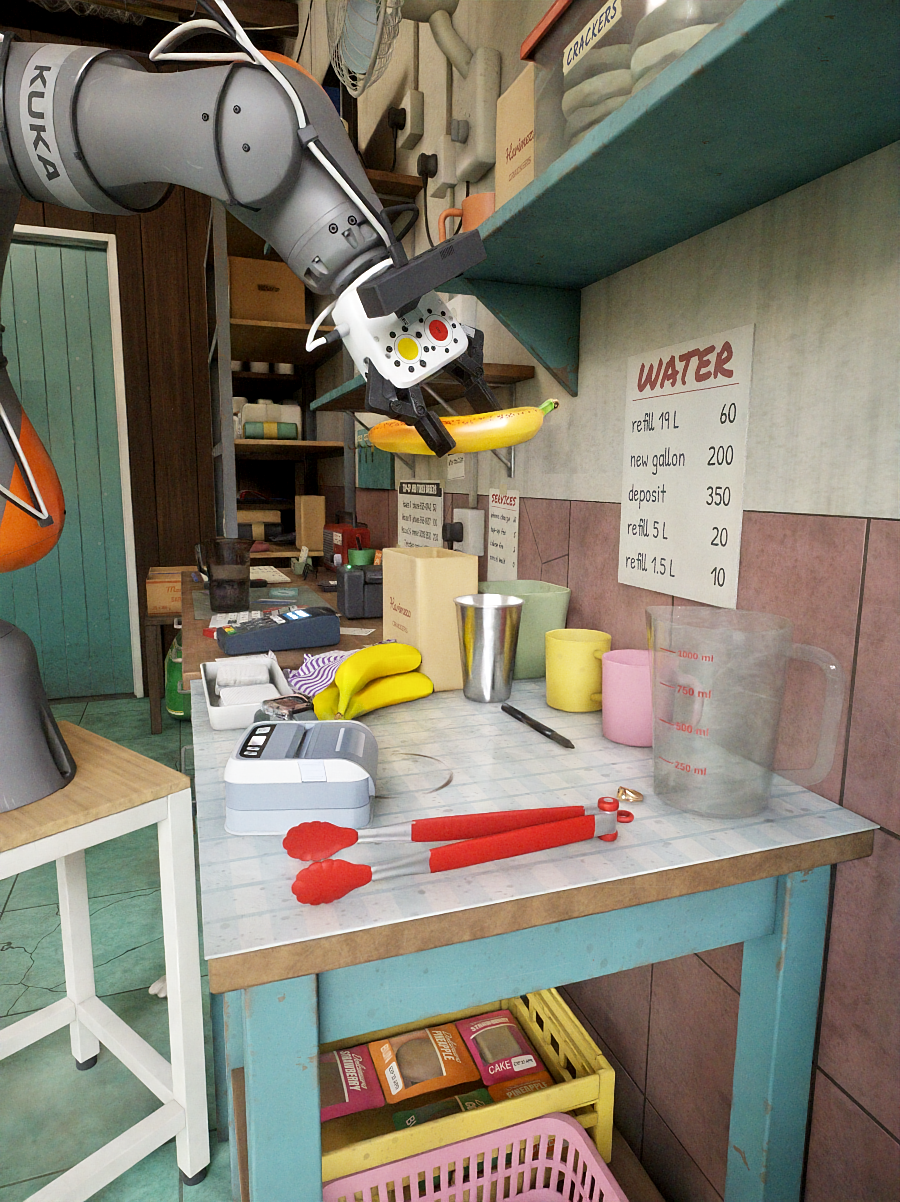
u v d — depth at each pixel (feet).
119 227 10.539
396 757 2.394
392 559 3.324
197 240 10.892
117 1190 3.592
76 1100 4.110
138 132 2.036
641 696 2.462
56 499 3.116
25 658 3.124
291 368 10.141
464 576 3.106
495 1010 3.761
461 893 1.611
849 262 2.006
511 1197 2.737
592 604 3.363
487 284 3.161
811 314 2.133
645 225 2.471
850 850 1.931
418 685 2.951
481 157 4.005
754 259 2.331
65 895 4.116
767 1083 2.077
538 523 3.837
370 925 1.495
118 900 6.052
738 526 2.433
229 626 3.888
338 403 5.159
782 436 2.257
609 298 3.112
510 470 4.081
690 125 1.774
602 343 3.179
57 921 5.760
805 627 2.212
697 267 2.584
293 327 7.310
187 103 1.962
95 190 2.273
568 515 3.537
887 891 1.990
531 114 2.665
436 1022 3.654
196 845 6.966
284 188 2.063
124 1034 3.984
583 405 3.351
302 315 7.483
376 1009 1.648
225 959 1.411
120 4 8.403
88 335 10.834
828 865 2.006
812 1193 2.290
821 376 2.110
